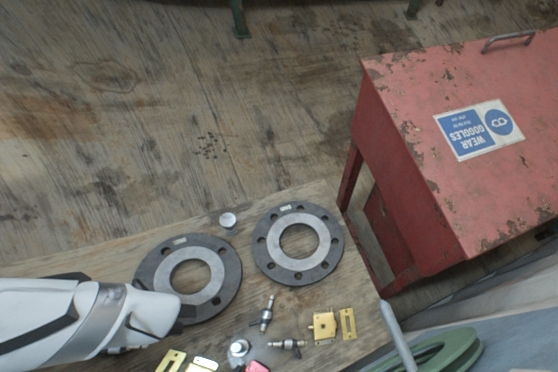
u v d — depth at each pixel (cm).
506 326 27.4
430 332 46.8
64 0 160.4
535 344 19.3
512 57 86.2
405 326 137.9
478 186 67.3
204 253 66.8
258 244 70.5
